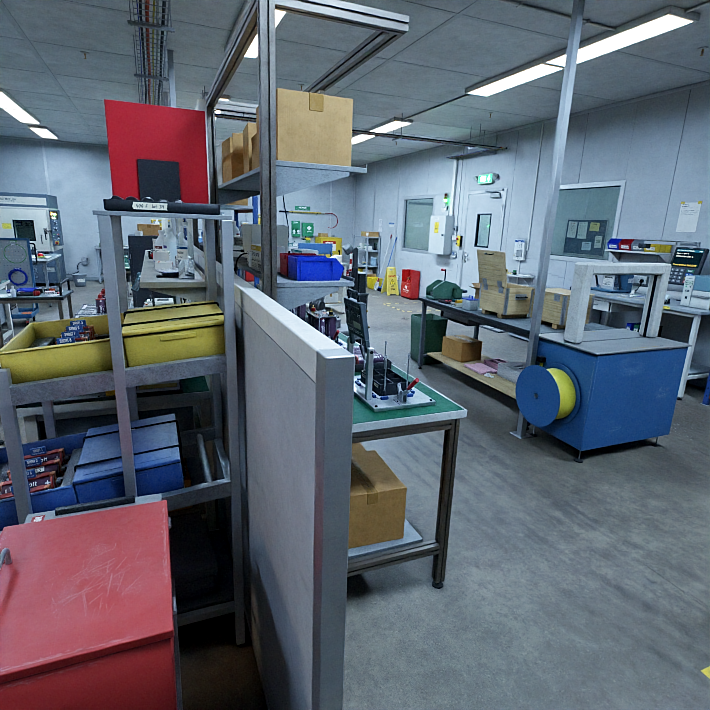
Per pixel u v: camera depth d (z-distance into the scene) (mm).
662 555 2360
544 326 3817
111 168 1475
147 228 6555
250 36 1524
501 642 1827
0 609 933
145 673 908
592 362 3083
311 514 893
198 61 4793
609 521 2622
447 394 4524
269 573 1344
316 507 859
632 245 5388
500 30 3770
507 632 1873
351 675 1670
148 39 3423
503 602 2023
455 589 2086
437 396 2024
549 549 2372
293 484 1009
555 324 3731
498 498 2805
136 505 1285
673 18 3344
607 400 3188
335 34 3975
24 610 933
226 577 1821
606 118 5856
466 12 3478
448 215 9114
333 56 4501
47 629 893
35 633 883
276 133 1449
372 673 1680
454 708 1569
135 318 1560
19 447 1317
